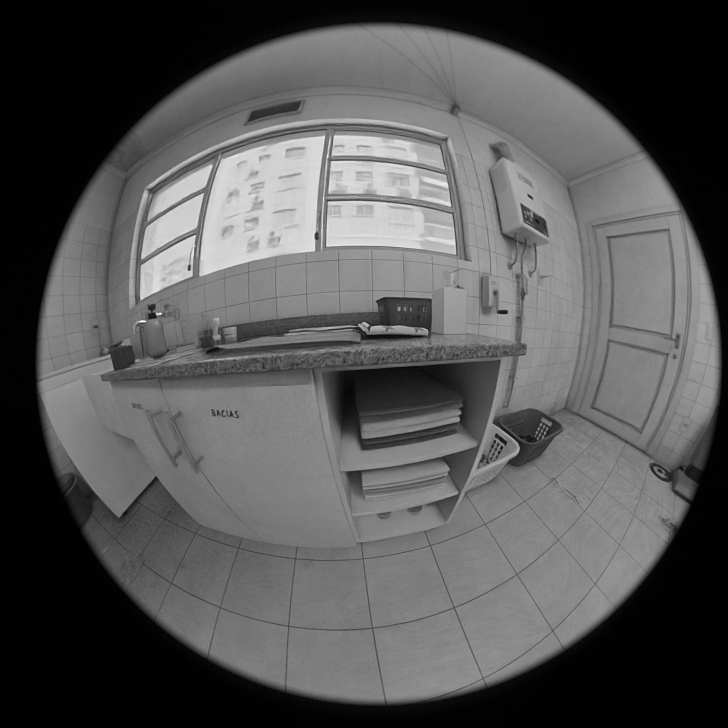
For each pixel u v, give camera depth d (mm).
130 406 180
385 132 501
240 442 263
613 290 639
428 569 381
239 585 203
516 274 816
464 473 451
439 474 464
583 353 1091
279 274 647
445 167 627
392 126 465
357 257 685
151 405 201
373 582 343
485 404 382
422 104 358
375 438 396
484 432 380
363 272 708
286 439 276
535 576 196
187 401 222
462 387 486
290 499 322
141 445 210
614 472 388
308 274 671
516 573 249
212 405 235
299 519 352
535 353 1002
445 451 386
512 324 900
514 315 886
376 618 198
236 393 239
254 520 340
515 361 978
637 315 442
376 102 341
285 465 291
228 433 254
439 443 416
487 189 636
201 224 495
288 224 7276
